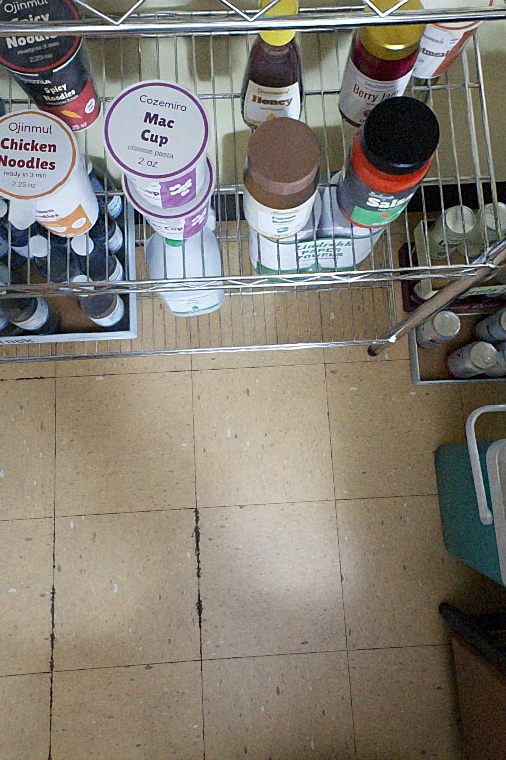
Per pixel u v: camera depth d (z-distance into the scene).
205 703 1.011
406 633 1.038
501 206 0.918
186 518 1.064
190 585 1.044
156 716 1.006
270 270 0.894
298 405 1.105
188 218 0.508
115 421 1.091
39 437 1.083
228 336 1.125
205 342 1.122
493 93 0.805
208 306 0.916
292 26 0.231
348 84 0.540
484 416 1.109
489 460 0.831
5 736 0.996
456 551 0.999
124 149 0.427
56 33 0.228
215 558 1.053
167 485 1.073
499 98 0.818
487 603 1.051
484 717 0.828
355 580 1.052
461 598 1.051
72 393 1.099
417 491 1.082
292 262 0.851
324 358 1.122
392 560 1.059
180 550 1.054
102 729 1.001
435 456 1.084
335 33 0.612
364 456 1.091
